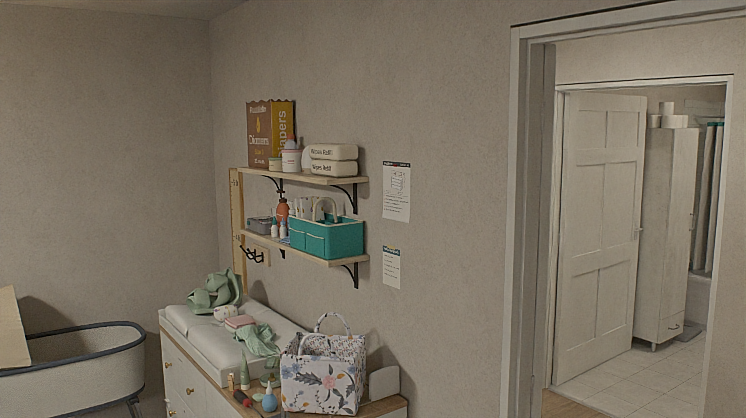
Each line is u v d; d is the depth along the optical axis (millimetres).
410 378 1942
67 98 2824
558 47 3510
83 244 2950
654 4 1135
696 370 4101
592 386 3893
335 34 2127
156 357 3250
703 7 1057
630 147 4146
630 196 4254
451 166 1679
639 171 4271
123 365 2692
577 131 3692
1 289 2534
